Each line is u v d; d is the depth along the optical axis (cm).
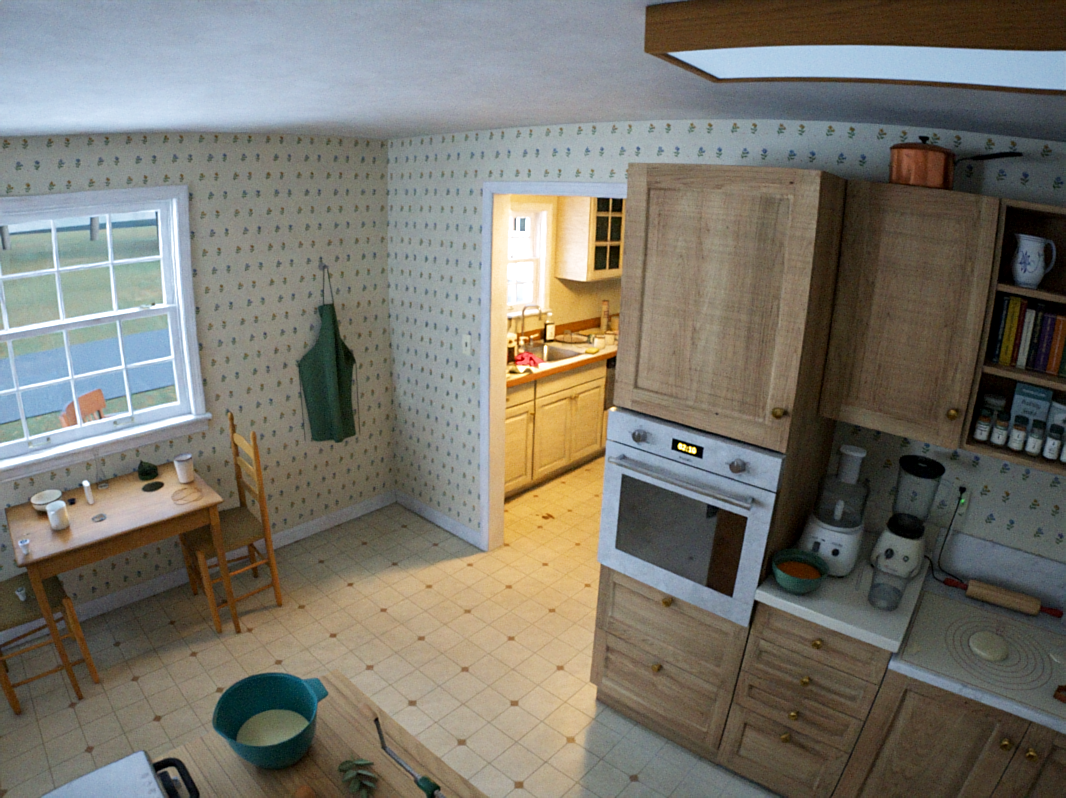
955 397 155.8
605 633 226.9
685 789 200.7
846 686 165.9
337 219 334.5
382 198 354.0
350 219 340.9
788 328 159.7
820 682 171.0
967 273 147.3
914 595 170.2
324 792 103.7
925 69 82.2
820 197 147.8
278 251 311.5
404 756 115.1
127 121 202.2
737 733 194.8
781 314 160.3
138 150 241.8
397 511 400.2
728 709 195.7
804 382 166.6
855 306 170.8
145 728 204.1
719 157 221.9
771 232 157.3
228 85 158.1
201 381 291.9
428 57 138.7
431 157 325.0
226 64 131.7
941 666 146.1
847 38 75.0
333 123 263.5
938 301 154.4
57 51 98.4
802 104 168.5
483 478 346.8
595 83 167.6
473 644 279.5
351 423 358.1
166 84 145.9
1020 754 130.7
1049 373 146.7
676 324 182.3
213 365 297.0
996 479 177.3
